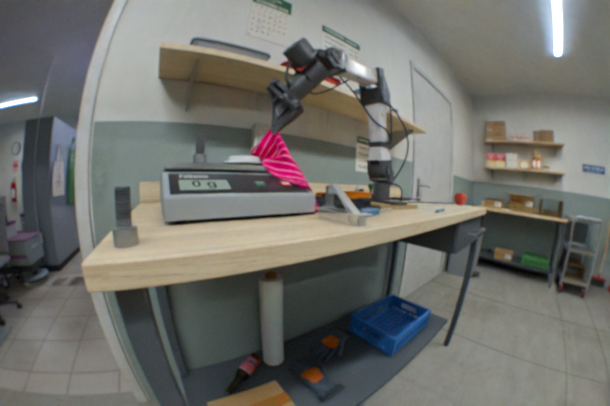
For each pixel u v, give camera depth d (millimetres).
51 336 687
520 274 2085
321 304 1193
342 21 1001
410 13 1314
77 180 465
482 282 2022
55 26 632
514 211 2052
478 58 1660
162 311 647
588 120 1192
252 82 709
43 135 1204
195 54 477
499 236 2567
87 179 487
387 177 722
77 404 403
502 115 2329
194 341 782
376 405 776
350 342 1046
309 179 1025
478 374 827
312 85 482
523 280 1901
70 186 1859
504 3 756
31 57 732
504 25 995
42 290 1065
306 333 1123
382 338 958
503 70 1676
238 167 452
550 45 864
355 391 717
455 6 1047
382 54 1238
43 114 2166
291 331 1091
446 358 1025
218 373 767
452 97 2086
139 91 549
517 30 963
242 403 537
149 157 618
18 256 891
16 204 2090
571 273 1471
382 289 1560
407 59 1431
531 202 1906
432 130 1767
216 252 209
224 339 867
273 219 407
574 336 737
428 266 2072
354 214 363
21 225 2084
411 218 489
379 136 688
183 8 543
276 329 824
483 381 765
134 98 545
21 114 1652
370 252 1389
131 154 578
